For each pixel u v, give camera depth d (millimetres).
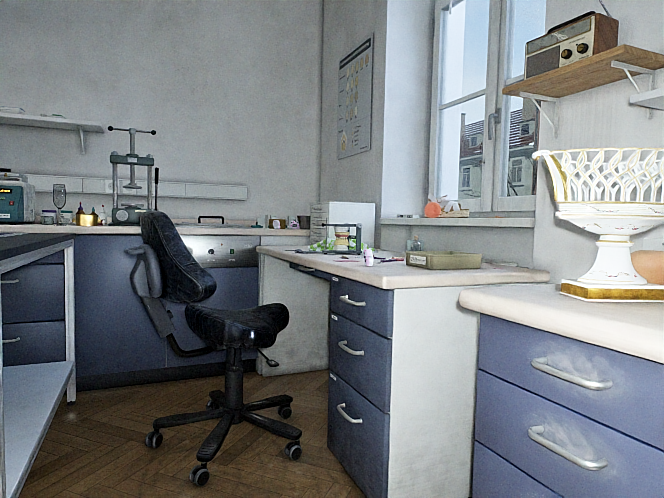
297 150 3379
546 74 1277
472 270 1435
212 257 2542
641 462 602
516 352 803
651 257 886
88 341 2318
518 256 1883
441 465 1344
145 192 2919
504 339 830
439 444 1336
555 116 1467
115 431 1940
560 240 1464
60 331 2266
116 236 2337
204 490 1531
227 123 3159
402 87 2566
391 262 1667
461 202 2363
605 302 748
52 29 2707
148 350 2438
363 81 2742
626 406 620
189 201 3091
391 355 1250
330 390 1620
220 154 3154
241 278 2617
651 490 590
